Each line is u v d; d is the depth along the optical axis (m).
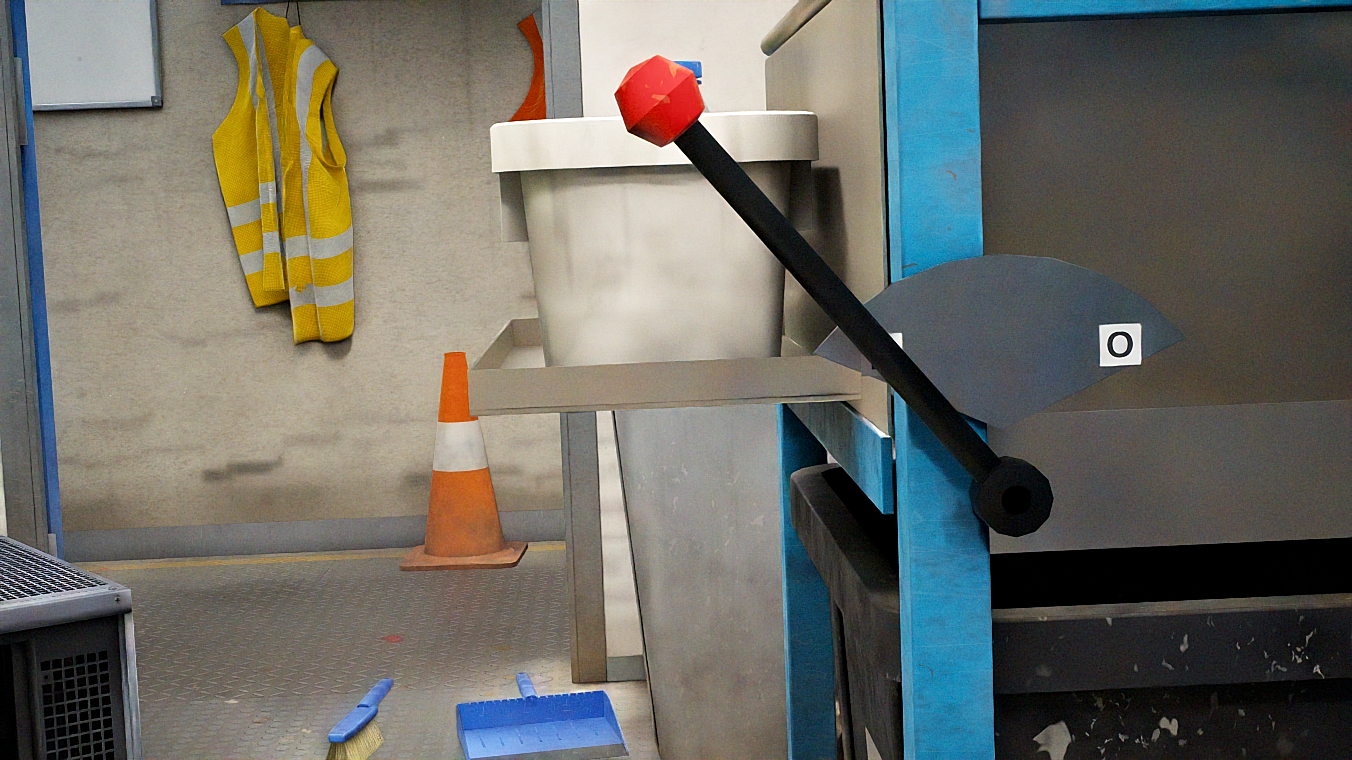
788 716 1.640
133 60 4.521
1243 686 1.012
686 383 1.035
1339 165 0.976
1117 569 1.560
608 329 1.090
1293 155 0.973
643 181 1.076
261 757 2.914
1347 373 1.022
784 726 2.502
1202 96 0.959
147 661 3.575
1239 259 0.994
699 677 2.486
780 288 1.110
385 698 3.236
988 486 0.873
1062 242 0.986
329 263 4.501
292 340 4.611
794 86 1.331
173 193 4.566
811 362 1.036
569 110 3.193
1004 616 0.985
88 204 4.562
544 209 1.085
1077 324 0.894
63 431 4.611
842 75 1.062
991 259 0.890
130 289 4.585
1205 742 1.016
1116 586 1.561
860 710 1.353
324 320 4.538
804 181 1.126
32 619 2.024
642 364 1.033
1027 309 0.893
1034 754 1.014
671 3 3.186
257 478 4.639
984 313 0.892
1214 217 0.984
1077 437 1.024
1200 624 0.982
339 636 3.722
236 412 4.623
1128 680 0.984
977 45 0.886
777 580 2.468
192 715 3.175
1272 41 0.950
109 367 4.601
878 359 0.871
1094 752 1.015
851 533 1.241
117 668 2.110
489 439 4.652
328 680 3.376
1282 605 0.985
